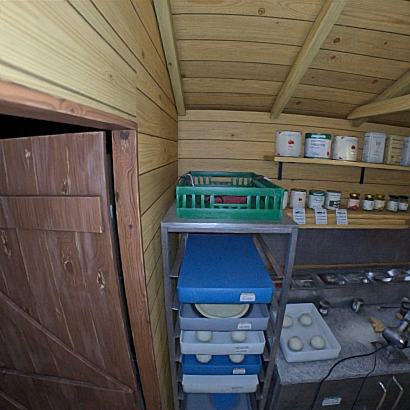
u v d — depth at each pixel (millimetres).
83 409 852
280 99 1194
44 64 220
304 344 1175
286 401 1014
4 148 558
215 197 992
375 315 1369
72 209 580
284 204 1381
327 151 1269
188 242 1373
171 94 1121
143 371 801
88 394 791
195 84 1175
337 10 626
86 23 291
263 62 986
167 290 878
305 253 1656
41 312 707
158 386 838
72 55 269
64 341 739
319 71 1011
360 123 1359
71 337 731
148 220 754
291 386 981
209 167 1495
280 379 978
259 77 1099
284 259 1668
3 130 6487
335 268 1644
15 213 589
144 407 1568
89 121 368
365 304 1484
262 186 1155
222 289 921
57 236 624
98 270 648
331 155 1363
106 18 350
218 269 1069
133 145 582
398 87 988
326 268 1648
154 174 826
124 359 746
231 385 1086
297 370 1019
